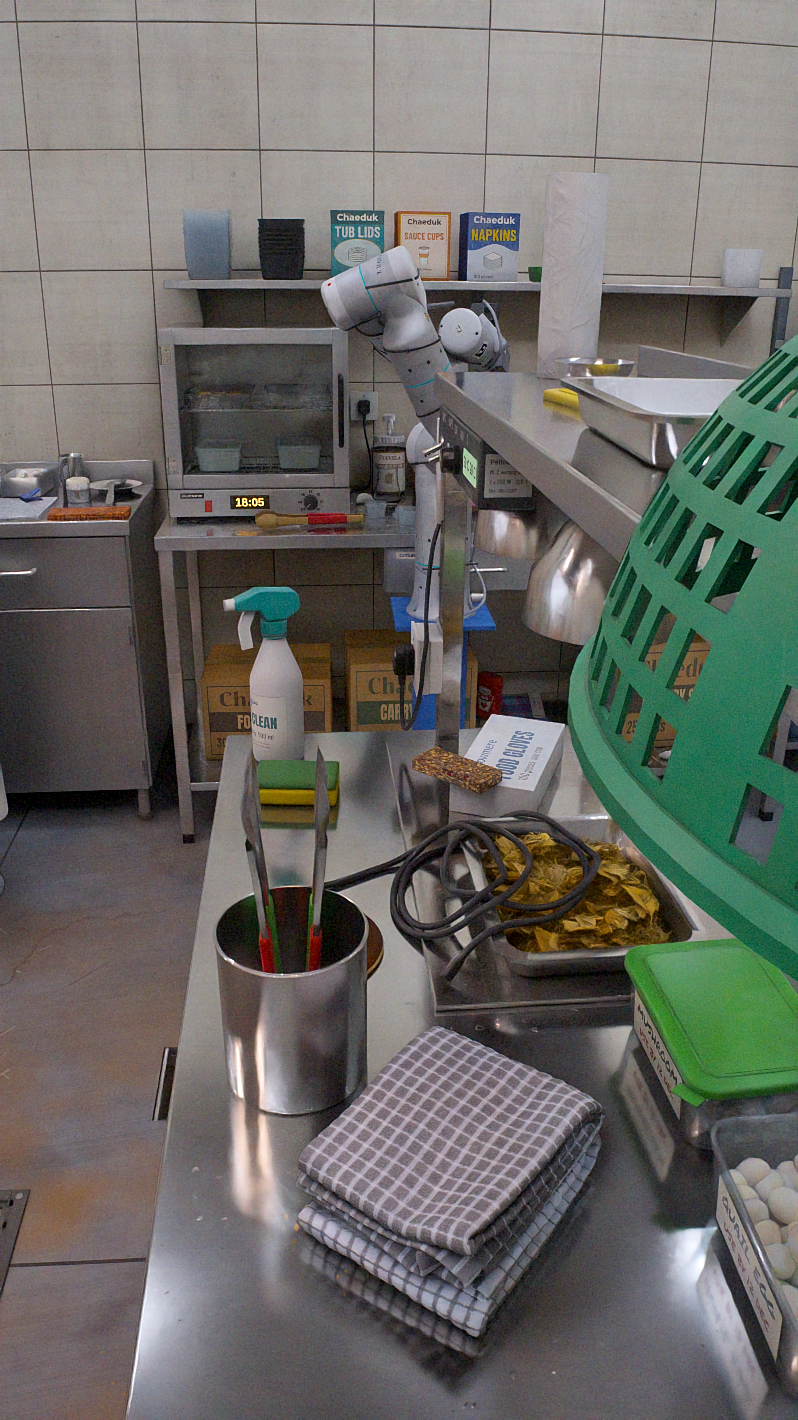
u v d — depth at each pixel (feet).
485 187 8.955
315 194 8.855
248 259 9.018
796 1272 1.974
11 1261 5.168
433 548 4.184
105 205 8.734
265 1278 2.099
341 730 9.962
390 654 9.299
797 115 8.920
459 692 4.505
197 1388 1.874
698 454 0.769
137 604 8.738
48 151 8.521
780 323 9.536
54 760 9.031
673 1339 1.974
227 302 9.148
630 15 8.494
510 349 9.533
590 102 8.746
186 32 8.263
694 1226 2.224
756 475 1.125
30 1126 6.031
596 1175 2.358
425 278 8.670
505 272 8.716
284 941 2.756
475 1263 1.948
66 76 8.308
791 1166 2.216
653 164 8.992
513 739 4.216
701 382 2.625
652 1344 1.964
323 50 8.409
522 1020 2.865
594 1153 2.347
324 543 8.101
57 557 8.318
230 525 8.349
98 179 8.646
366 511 8.884
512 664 10.811
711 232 9.265
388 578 8.303
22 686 8.731
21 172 8.566
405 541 8.154
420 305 6.314
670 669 0.671
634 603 0.758
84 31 8.188
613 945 3.107
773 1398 1.857
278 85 8.485
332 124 8.644
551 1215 2.161
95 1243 5.287
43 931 7.866
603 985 2.979
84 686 8.782
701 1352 1.947
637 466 2.045
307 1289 2.077
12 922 7.968
